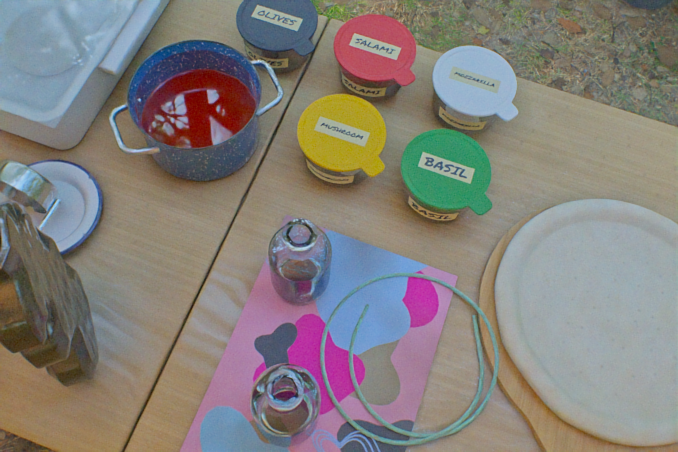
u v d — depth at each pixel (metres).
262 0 0.860
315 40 0.908
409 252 0.774
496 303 0.730
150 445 0.666
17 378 0.688
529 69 1.995
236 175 0.808
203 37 0.899
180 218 0.778
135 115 0.748
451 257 0.774
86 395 0.684
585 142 0.856
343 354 0.713
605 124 0.870
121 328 0.717
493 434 0.688
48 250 0.610
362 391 0.697
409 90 0.878
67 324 0.596
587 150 0.851
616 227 0.787
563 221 0.780
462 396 0.704
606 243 0.780
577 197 0.819
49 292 0.569
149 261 0.753
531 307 0.737
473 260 0.774
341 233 0.781
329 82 0.877
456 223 0.794
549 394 0.682
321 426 0.679
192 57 0.808
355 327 0.724
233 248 0.765
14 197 0.769
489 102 0.807
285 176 0.811
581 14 2.105
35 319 0.520
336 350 0.715
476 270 0.769
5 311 0.506
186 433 0.673
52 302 0.571
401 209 0.799
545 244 0.772
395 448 0.674
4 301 0.505
